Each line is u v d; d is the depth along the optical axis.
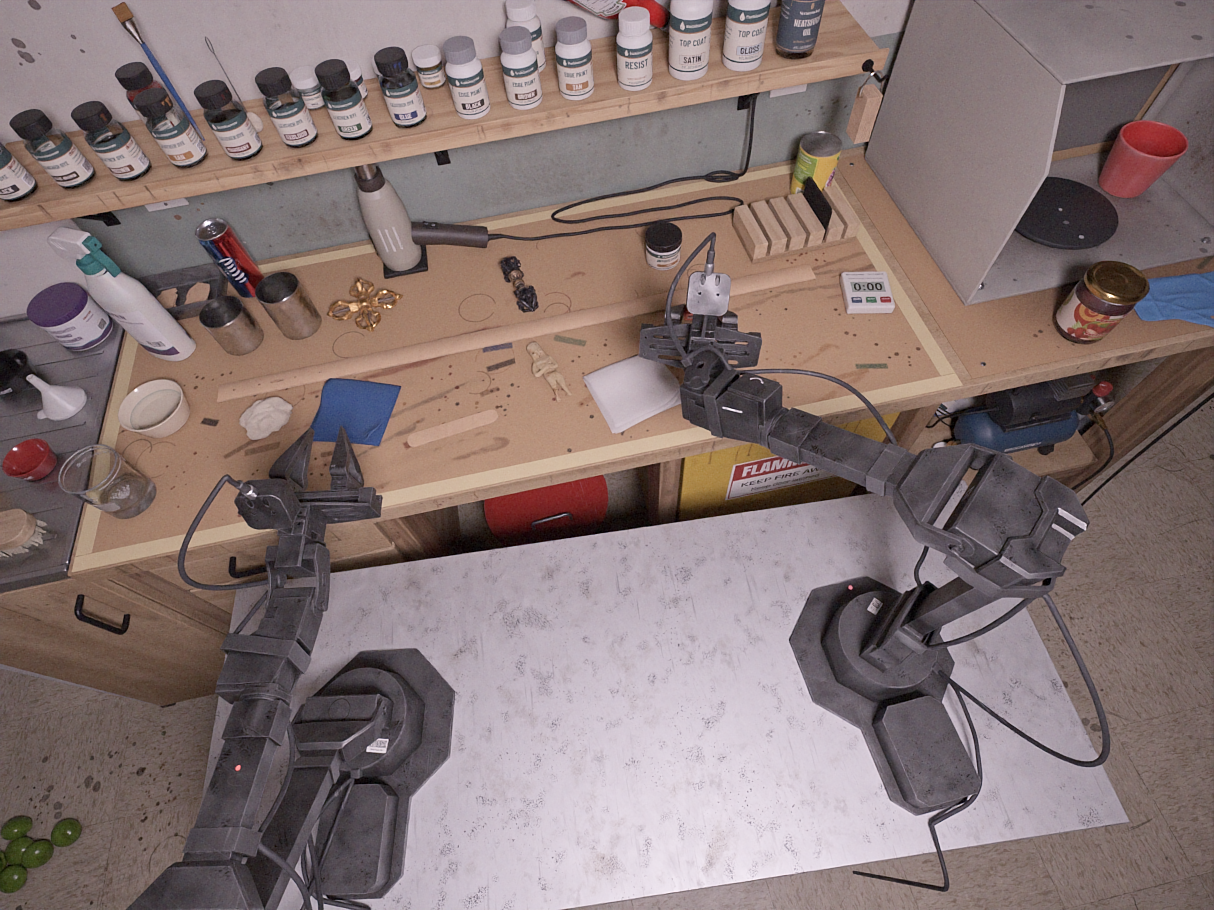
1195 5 0.890
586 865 0.798
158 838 1.570
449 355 1.122
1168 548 1.777
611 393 1.048
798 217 1.190
